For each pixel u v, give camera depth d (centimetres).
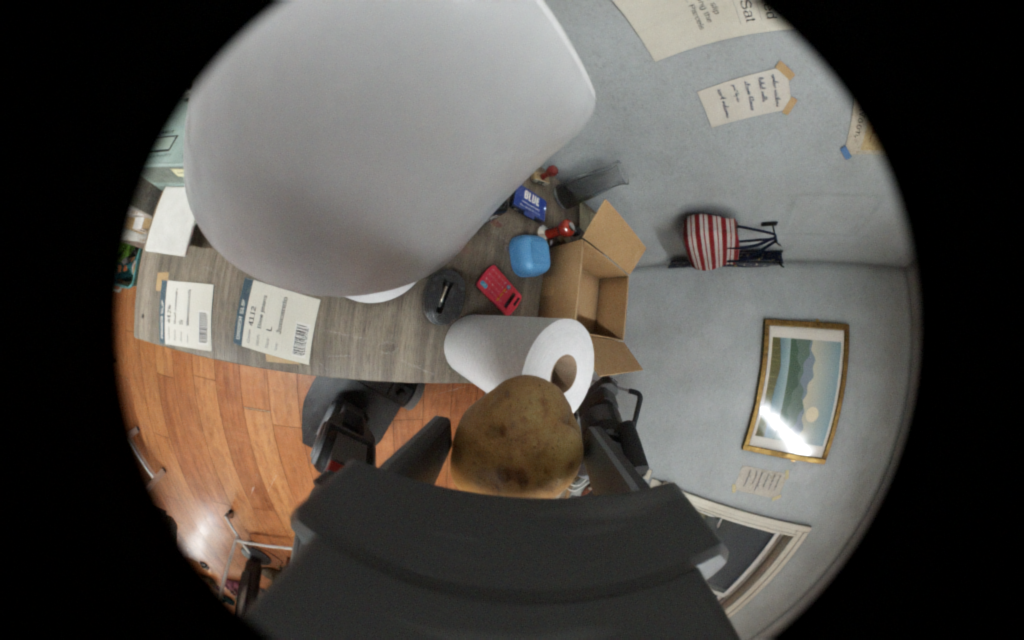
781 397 40.8
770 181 21.1
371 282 7.4
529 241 41.2
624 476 5.4
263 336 16.4
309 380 73.3
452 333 34.1
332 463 30.4
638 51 11.7
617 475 5.7
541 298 49.6
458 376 38.2
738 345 62.6
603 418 33.9
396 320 30.6
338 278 6.0
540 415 8.6
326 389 68.5
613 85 20.5
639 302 108.9
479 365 24.4
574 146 39.9
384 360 29.6
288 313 19.2
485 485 7.4
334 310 24.1
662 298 97.6
